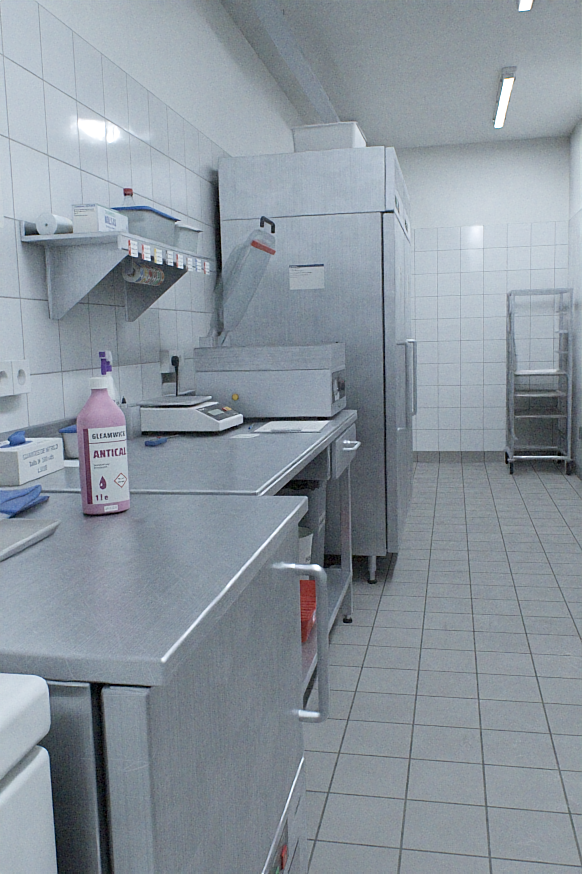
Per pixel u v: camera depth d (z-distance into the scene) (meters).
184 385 3.336
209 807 0.966
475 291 7.062
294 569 1.487
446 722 2.433
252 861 1.171
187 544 1.185
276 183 3.607
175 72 3.237
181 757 0.867
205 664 0.952
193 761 0.907
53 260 2.206
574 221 6.511
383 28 4.259
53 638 0.823
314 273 3.624
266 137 4.823
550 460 7.121
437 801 2.025
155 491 1.623
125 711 0.781
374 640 3.099
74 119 2.370
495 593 3.612
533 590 3.639
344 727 2.419
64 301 2.216
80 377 2.404
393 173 3.513
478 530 4.761
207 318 3.651
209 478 1.738
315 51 4.575
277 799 1.338
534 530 4.724
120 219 2.195
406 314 4.429
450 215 7.022
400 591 3.678
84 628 0.850
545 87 5.380
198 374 2.898
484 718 2.451
